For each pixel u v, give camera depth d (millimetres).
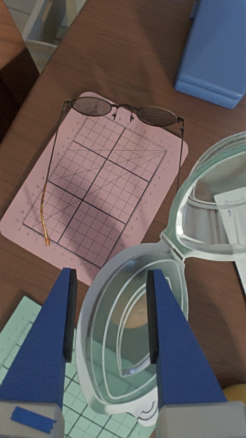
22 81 480
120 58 423
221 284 381
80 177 388
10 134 394
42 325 118
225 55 395
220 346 368
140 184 392
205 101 420
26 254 371
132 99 413
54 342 114
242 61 396
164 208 392
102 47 424
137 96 415
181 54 431
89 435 338
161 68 424
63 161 390
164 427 94
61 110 373
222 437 92
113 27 431
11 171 386
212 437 92
